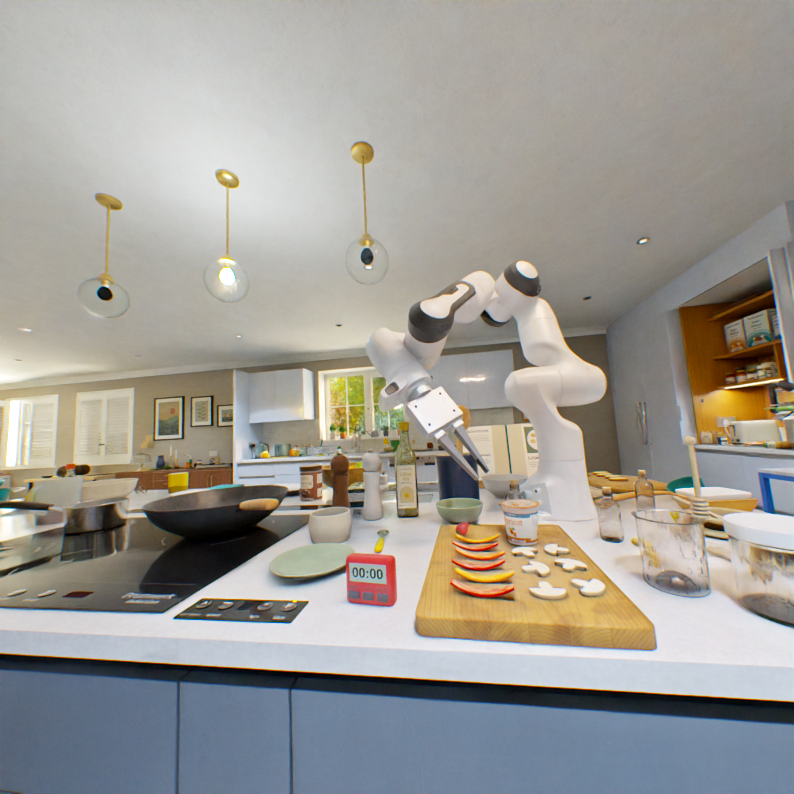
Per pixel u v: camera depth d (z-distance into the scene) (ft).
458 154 4.984
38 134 4.313
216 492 3.167
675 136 4.876
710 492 2.645
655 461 11.239
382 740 1.162
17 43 3.347
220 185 5.330
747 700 1.131
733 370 9.309
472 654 1.080
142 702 1.319
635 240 7.623
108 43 3.388
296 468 14.034
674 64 3.885
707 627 1.138
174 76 3.724
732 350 9.152
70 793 1.333
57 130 4.273
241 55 3.557
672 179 5.748
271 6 3.170
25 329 10.975
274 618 1.329
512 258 8.130
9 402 19.457
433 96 4.103
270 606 1.419
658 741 1.032
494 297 3.057
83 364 15.841
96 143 4.484
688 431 9.485
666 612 1.240
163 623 1.356
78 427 18.399
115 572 1.914
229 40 3.419
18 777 1.377
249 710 1.247
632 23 3.463
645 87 4.135
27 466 18.696
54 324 10.717
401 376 2.216
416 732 1.147
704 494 2.641
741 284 8.261
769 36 3.651
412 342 2.358
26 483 18.595
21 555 2.336
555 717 1.083
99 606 1.508
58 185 5.153
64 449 18.395
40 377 18.051
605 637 1.060
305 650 1.169
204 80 3.781
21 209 5.615
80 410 18.466
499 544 1.867
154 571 1.897
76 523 2.859
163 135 4.422
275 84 3.865
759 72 4.029
